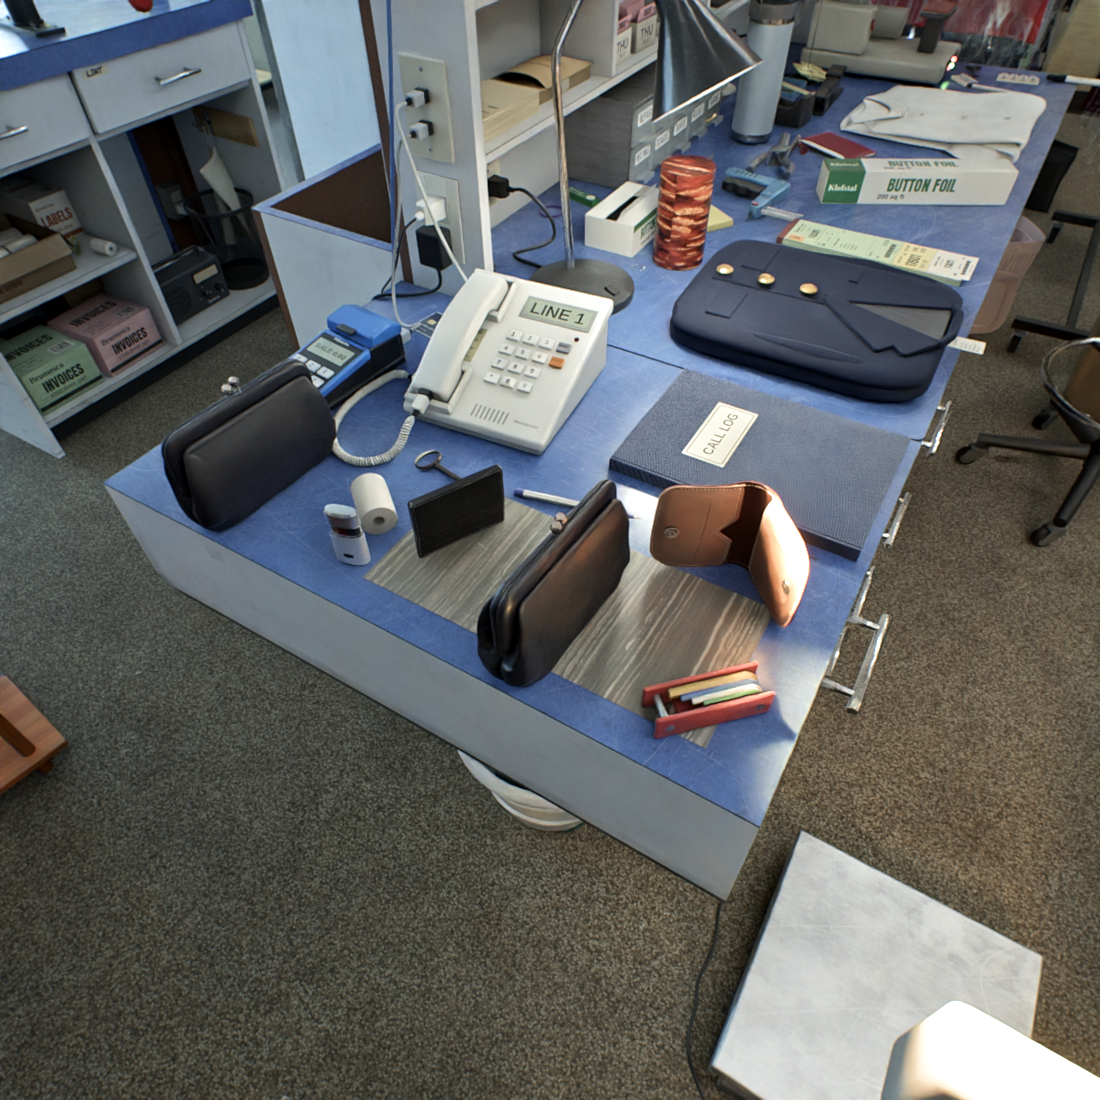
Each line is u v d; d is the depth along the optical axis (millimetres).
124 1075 1210
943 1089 536
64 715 1645
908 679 1687
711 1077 1199
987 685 1675
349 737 1601
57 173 2168
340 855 1435
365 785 1528
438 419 915
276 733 1609
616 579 736
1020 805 1492
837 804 1494
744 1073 1136
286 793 1519
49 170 2179
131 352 2343
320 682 1694
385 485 821
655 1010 1260
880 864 1417
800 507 807
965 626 1784
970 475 2138
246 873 1415
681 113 1463
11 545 1986
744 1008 1191
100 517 2054
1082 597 1840
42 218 2164
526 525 814
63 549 1975
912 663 1715
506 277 964
